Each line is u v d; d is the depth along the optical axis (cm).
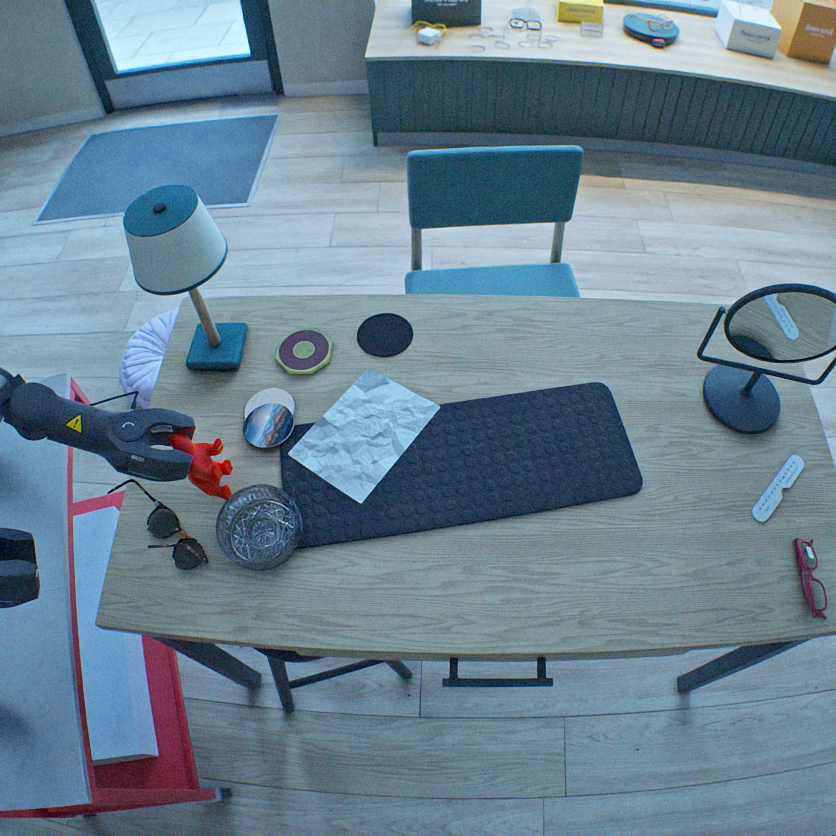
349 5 255.1
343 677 149.5
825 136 236.2
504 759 137.0
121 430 82.1
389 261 227.0
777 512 90.3
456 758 137.7
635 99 236.7
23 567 71.1
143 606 85.8
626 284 218.1
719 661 120.8
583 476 95.0
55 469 104.0
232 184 257.0
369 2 253.7
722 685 142.8
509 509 92.5
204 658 111.6
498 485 94.7
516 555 89.0
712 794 127.7
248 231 239.8
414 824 129.1
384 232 235.9
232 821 129.3
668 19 233.1
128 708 115.7
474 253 228.1
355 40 270.9
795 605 81.8
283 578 88.2
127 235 82.0
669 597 84.3
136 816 128.8
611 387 104.2
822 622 79.9
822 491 91.7
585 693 144.8
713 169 257.6
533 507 92.6
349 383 106.3
